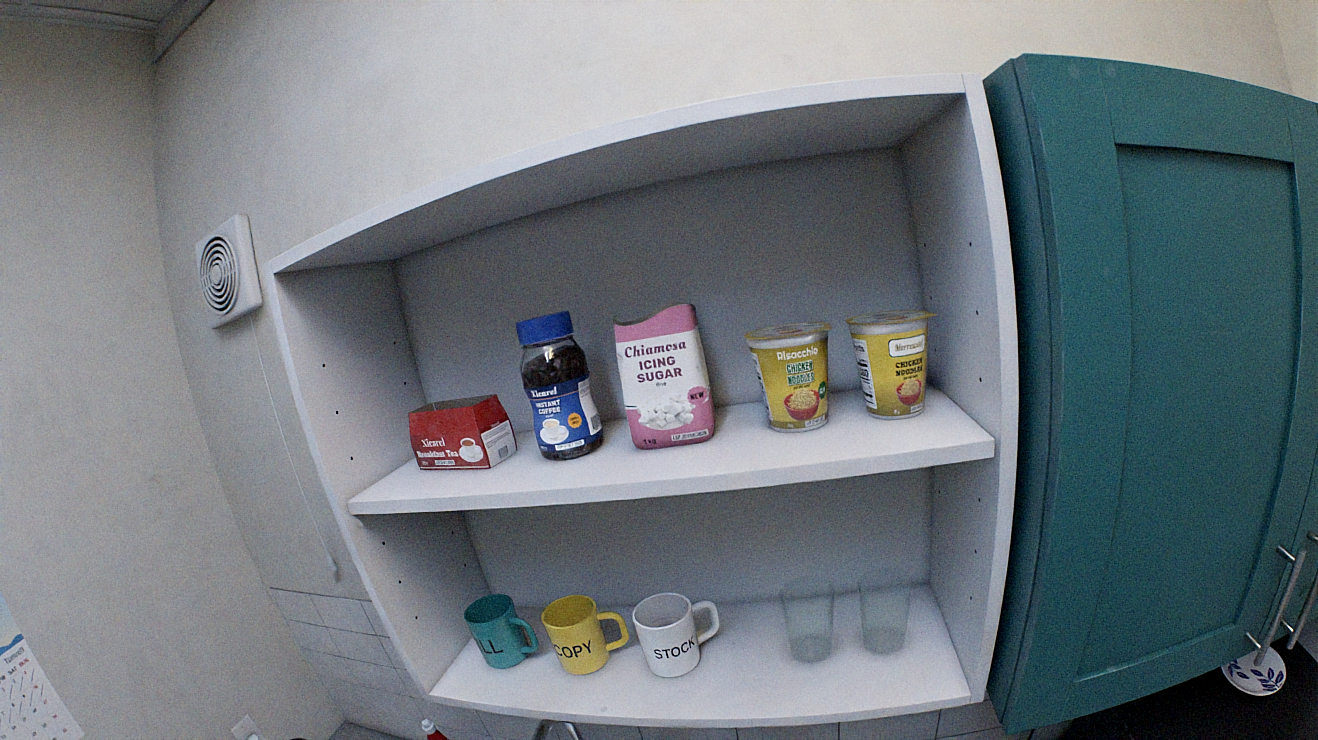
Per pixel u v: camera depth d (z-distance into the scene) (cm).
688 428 56.3
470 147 66.7
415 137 67.4
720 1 55.0
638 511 77.0
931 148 44.9
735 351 67.3
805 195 59.8
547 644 75.8
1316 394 26.0
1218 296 28.0
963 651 53.7
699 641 68.5
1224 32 36.5
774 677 61.4
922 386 51.1
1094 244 29.3
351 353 62.6
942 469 61.6
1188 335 29.8
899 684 54.8
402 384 72.8
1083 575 36.9
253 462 95.5
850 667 59.9
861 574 73.8
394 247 61.5
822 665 61.5
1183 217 27.1
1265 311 26.7
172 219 81.4
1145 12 40.8
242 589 102.2
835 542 73.0
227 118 71.4
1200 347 29.7
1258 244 25.3
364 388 64.7
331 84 66.5
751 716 55.7
